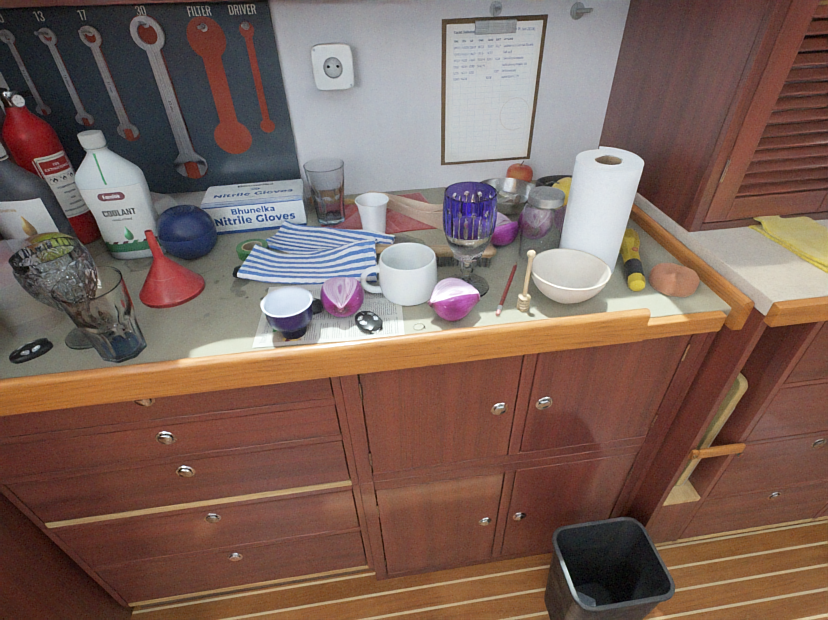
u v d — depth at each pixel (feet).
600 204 2.485
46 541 3.109
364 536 3.628
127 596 3.670
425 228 3.335
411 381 2.629
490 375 2.693
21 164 2.879
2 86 3.067
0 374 2.252
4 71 2.976
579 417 3.069
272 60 3.145
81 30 2.813
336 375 2.346
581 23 3.324
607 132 3.733
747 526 4.084
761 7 2.263
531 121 3.682
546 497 3.660
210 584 3.746
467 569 4.219
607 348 2.693
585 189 2.490
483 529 3.838
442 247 2.886
